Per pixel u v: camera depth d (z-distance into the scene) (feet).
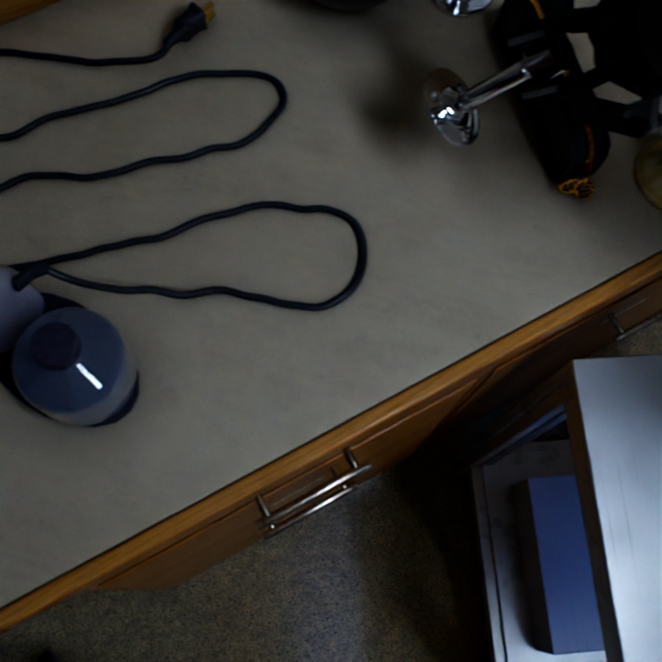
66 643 4.775
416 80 2.616
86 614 4.829
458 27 2.687
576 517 4.333
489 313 2.385
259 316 2.346
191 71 2.584
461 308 2.385
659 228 2.498
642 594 2.746
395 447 3.814
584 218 2.495
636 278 2.443
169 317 2.331
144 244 2.396
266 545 5.001
